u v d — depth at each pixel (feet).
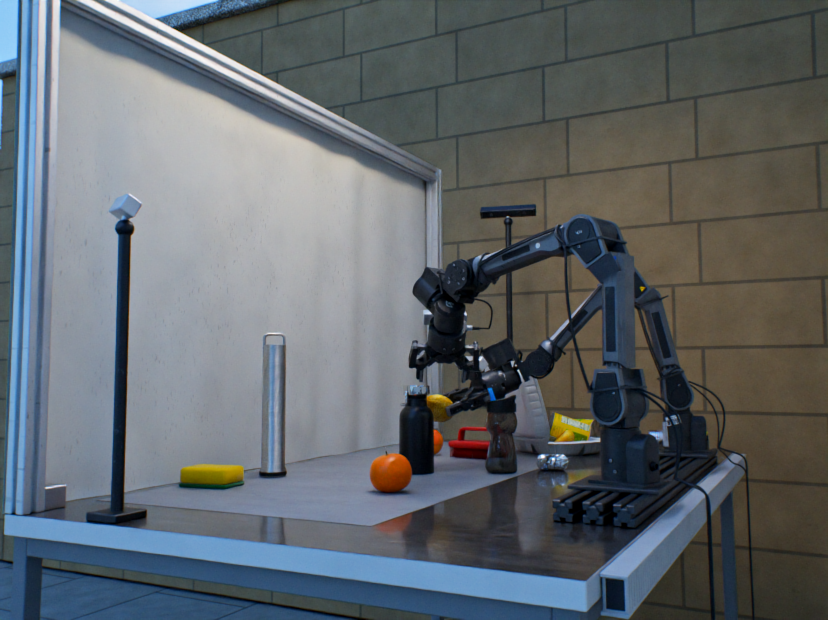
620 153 8.731
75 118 4.555
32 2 4.254
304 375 6.438
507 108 9.412
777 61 8.042
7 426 4.091
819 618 7.540
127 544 3.648
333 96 10.632
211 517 3.884
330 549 3.168
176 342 5.176
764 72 8.092
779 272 7.896
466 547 3.193
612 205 8.733
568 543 3.265
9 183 13.767
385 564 3.037
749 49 8.176
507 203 9.328
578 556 3.037
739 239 8.092
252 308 5.896
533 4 9.345
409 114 10.049
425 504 4.212
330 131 6.789
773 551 7.757
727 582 6.904
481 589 2.853
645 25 8.700
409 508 4.091
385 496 4.487
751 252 8.030
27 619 3.993
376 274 7.543
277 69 11.122
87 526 3.772
